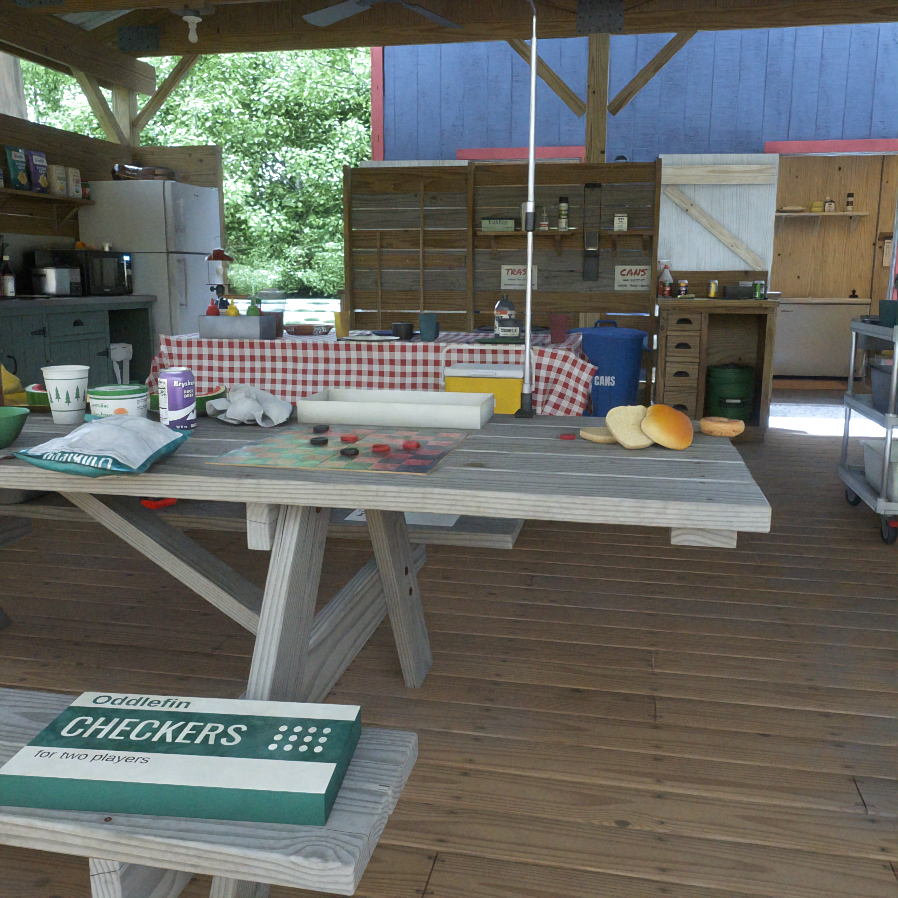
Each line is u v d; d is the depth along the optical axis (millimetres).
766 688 2292
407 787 1838
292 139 43962
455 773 1891
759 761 1944
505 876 1567
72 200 5749
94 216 6112
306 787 989
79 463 1211
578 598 2928
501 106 7465
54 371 1735
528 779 1870
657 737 2044
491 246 6306
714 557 3367
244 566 3237
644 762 1938
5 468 1381
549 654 2491
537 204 6256
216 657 2459
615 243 6112
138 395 1686
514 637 2614
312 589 1458
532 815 1749
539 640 2586
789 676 2361
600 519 1208
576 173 6165
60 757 1047
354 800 1036
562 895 1519
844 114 6963
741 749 1994
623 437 1534
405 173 6400
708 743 2019
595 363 5833
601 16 6016
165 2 5433
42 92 44519
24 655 2466
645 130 7274
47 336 5022
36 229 5777
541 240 6296
